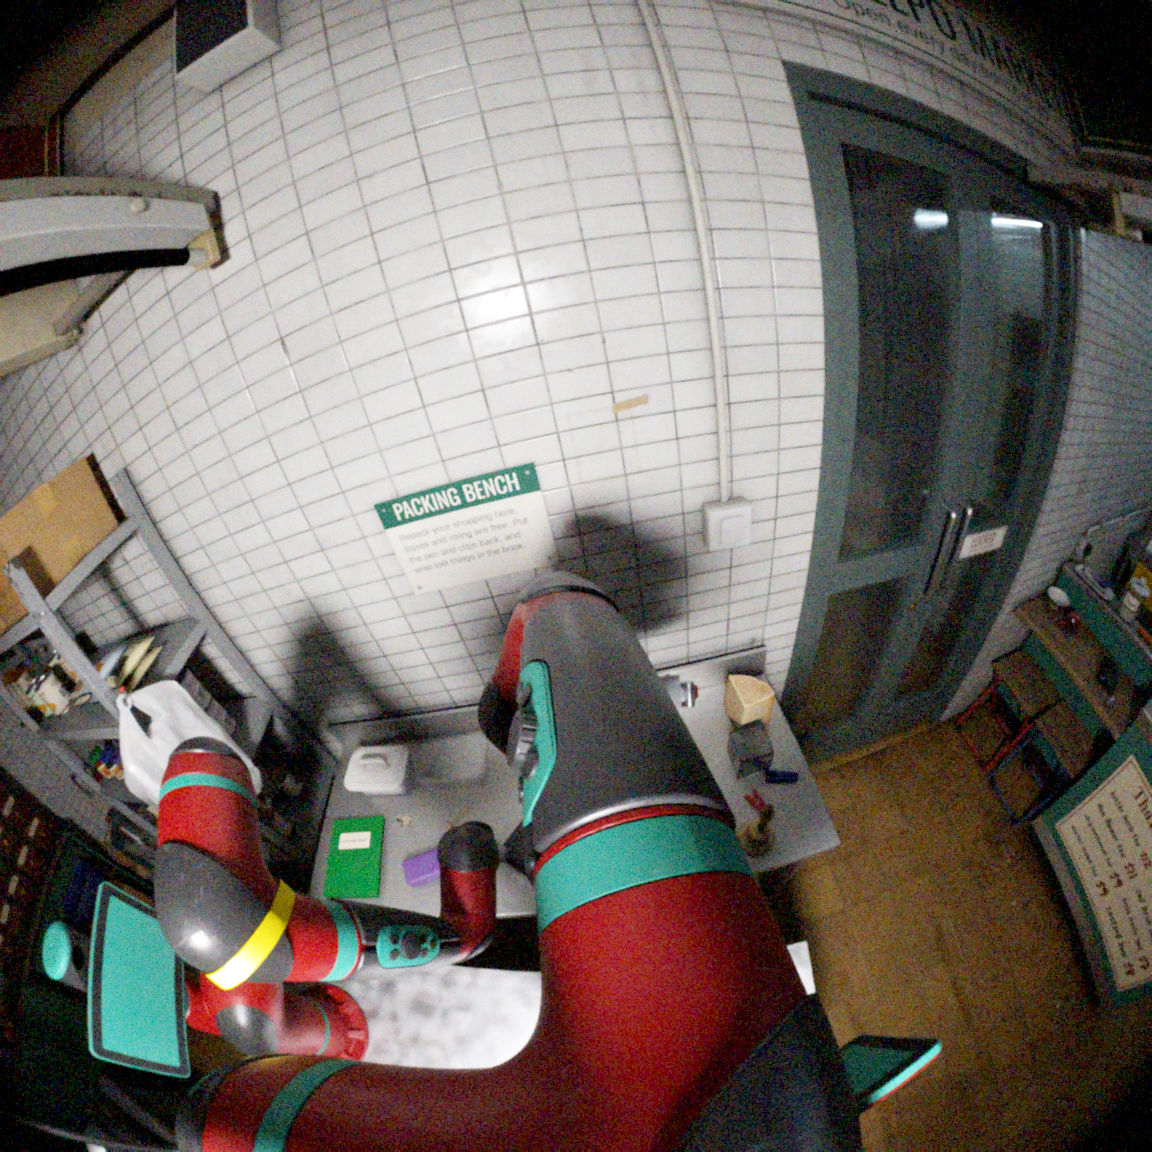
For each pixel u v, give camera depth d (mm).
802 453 732
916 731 1565
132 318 420
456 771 1016
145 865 1174
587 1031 80
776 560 883
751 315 576
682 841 131
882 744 1583
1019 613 1062
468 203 450
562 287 545
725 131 378
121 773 789
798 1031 65
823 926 1099
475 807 928
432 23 224
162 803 244
